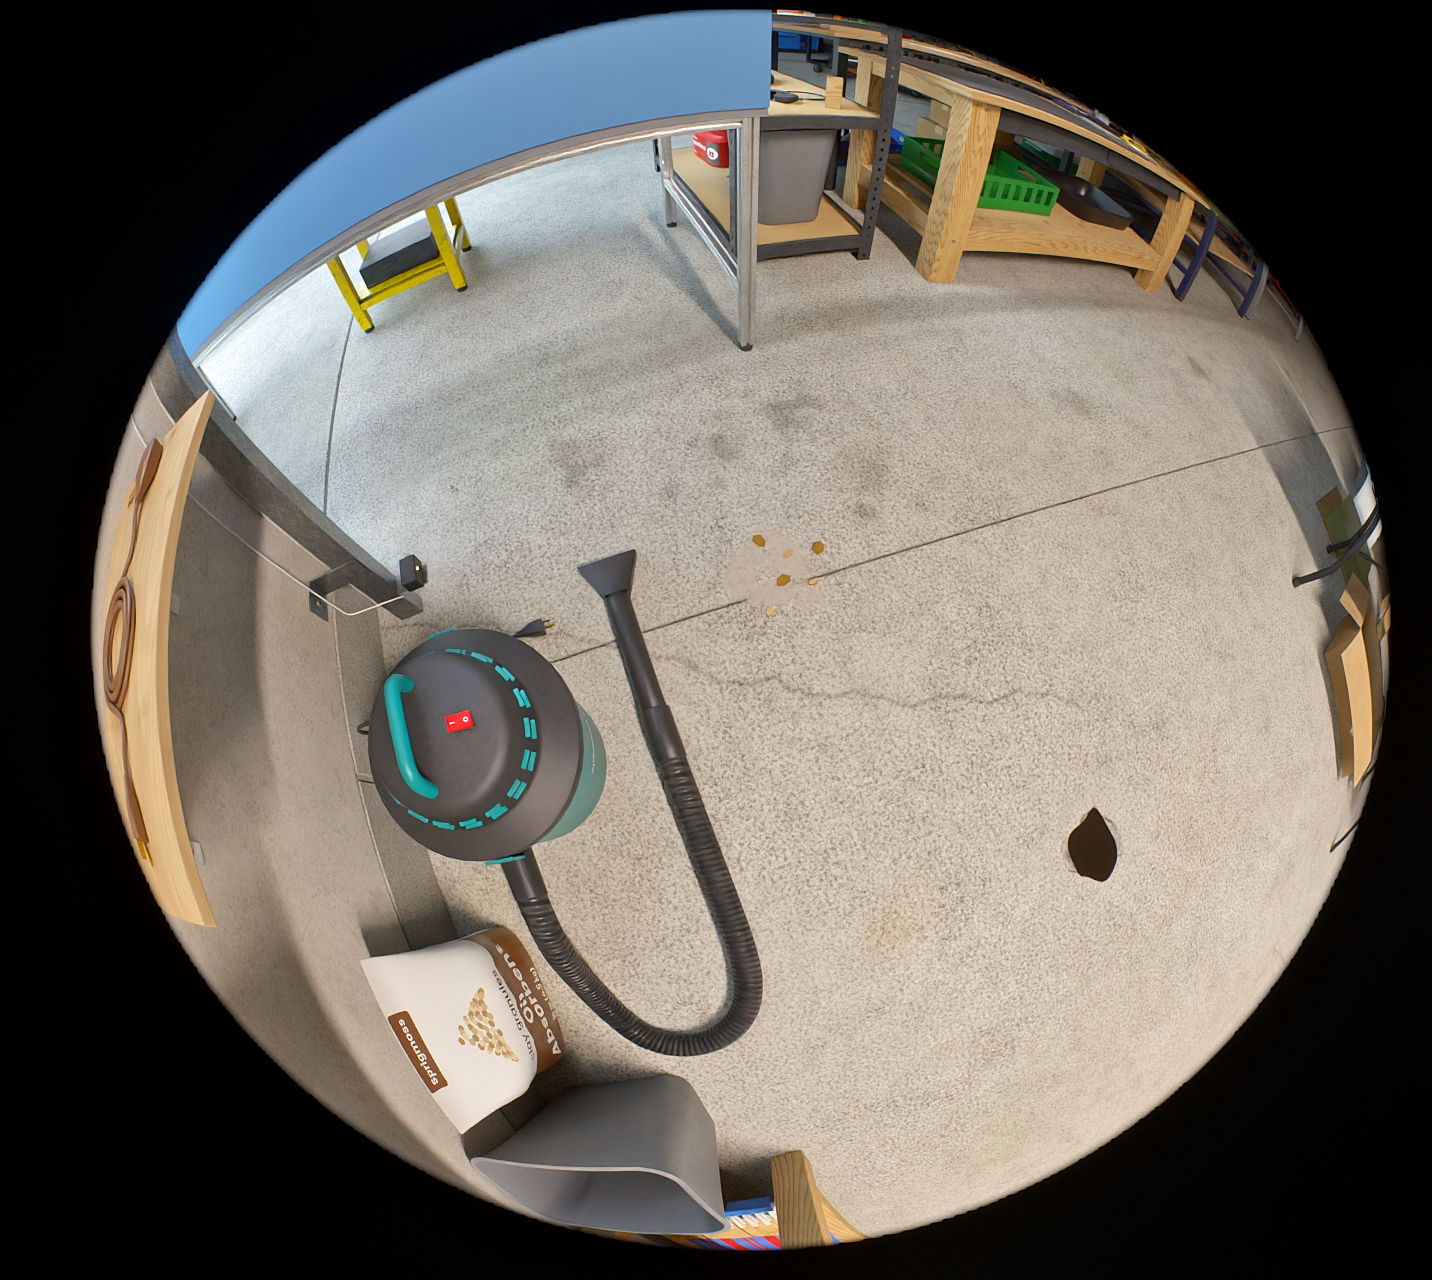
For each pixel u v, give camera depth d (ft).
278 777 1.924
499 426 4.077
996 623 3.599
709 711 3.433
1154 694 3.440
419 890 2.787
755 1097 2.656
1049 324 4.544
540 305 4.526
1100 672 3.494
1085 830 3.167
